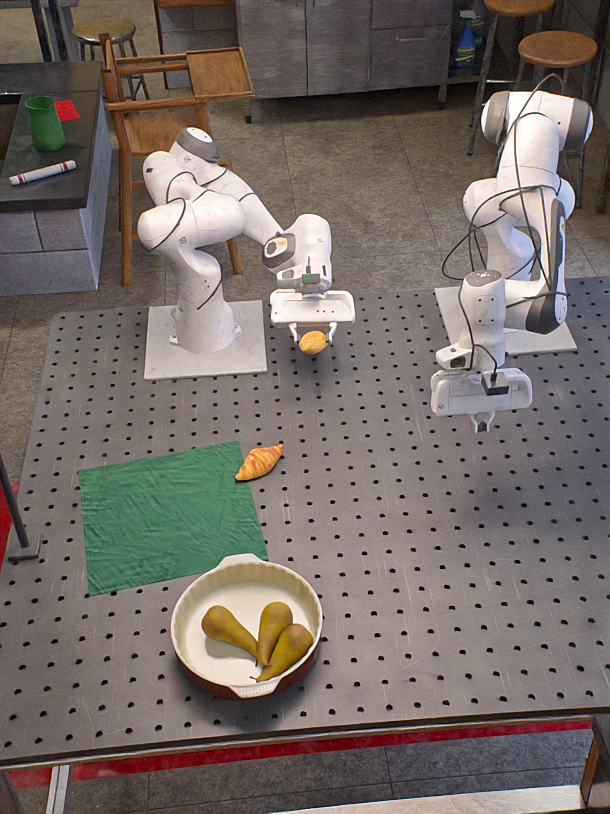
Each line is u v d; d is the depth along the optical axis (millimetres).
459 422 2309
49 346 2569
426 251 4331
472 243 4368
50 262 4049
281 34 4977
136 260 4333
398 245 4374
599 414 2318
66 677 1817
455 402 1968
